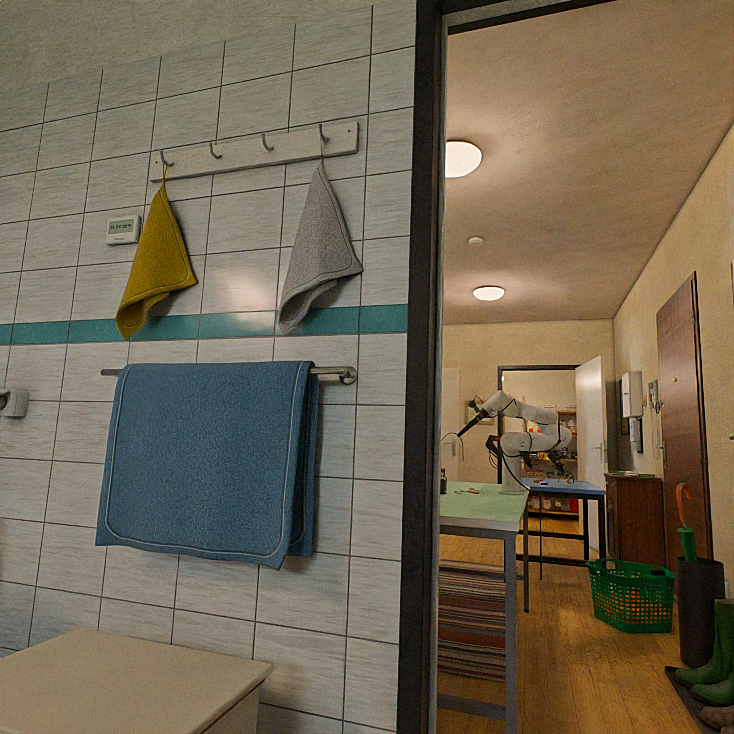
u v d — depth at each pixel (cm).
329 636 99.5
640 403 453.7
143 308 119.3
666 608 287.4
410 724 92.2
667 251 368.0
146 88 137.4
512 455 260.6
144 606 113.0
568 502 783.4
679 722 189.8
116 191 134.9
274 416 100.3
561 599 344.3
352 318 108.5
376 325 106.6
